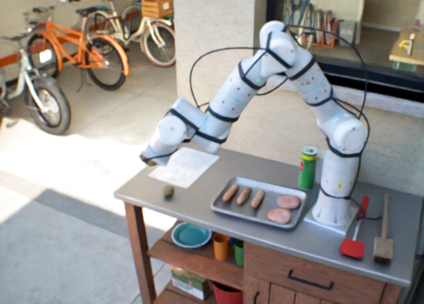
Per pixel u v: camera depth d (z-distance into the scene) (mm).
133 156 3726
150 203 1702
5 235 2717
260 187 1827
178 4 1852
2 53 4895
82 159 3646
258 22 1810
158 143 1368
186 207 1692
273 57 1230
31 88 3750
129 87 5155
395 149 1780
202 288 2109
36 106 3942
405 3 8194
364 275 1438
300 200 1739
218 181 1863
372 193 1829
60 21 5700
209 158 2027
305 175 1797
